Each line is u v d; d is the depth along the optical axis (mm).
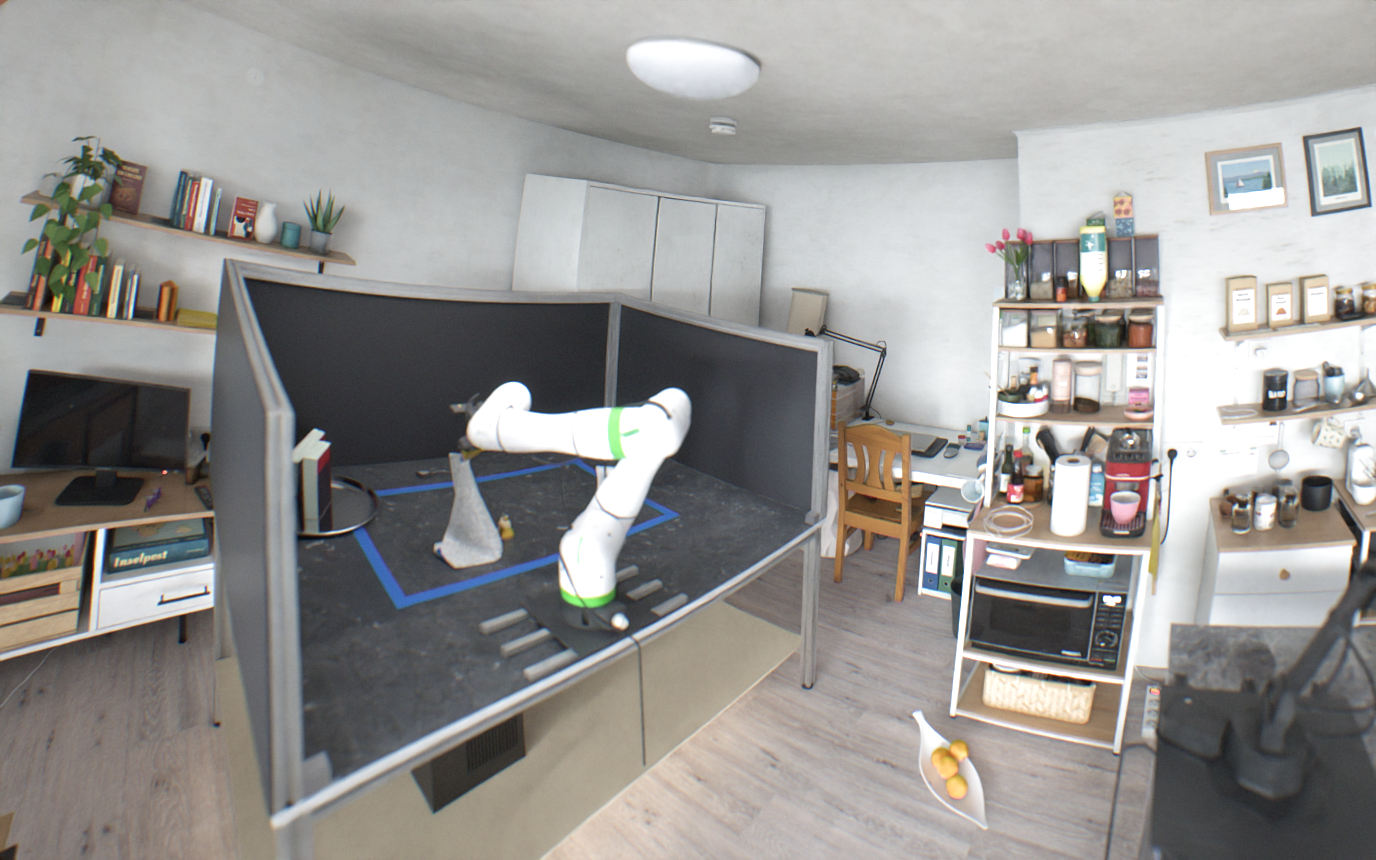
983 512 1446
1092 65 1331
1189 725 407
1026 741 852
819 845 536
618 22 1173
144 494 638
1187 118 1897
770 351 1856
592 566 815
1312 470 1160
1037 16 1038
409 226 2073
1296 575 834
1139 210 1868
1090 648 972
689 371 1975
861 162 3437
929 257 3116
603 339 2166
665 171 3667
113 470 599
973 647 1130
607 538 901
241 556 388
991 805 636
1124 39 1144
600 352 2131
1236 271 1607
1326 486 1022
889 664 1297
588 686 871
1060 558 1287
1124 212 1798
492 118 2612
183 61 1281
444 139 2343
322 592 542
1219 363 1505
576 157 3051
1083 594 1080
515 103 2327
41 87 779
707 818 584
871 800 675
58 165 792
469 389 1554
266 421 415
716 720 948
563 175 2944
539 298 1922
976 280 2935
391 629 535
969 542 1312
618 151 3343
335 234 1742
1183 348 1592
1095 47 1200
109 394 677
